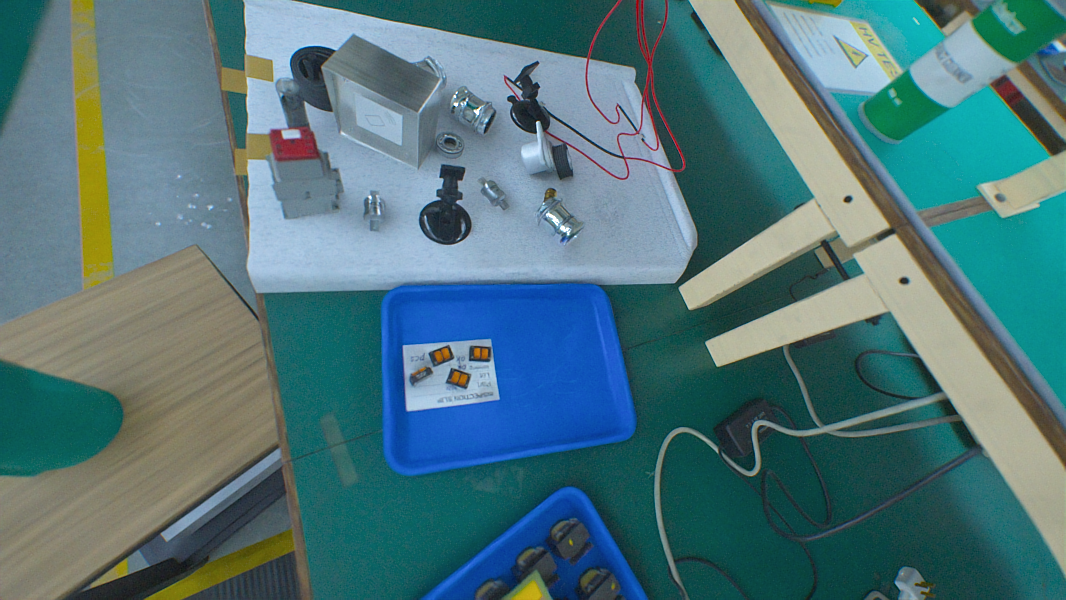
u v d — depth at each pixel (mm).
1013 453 411
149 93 1366
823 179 505
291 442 482
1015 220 524
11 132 1193
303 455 481
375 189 612
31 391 376
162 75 1405
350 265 549
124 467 482
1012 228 512
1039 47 395
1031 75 2062
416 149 611
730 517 621
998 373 405
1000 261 471
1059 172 486
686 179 902
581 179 755
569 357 638
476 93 757
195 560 861
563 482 563
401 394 539
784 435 713
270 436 536
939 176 509
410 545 479
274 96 620
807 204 527
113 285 548
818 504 679
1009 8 390
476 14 898
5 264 1069
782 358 782
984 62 414
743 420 654
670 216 790
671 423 652
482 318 618
